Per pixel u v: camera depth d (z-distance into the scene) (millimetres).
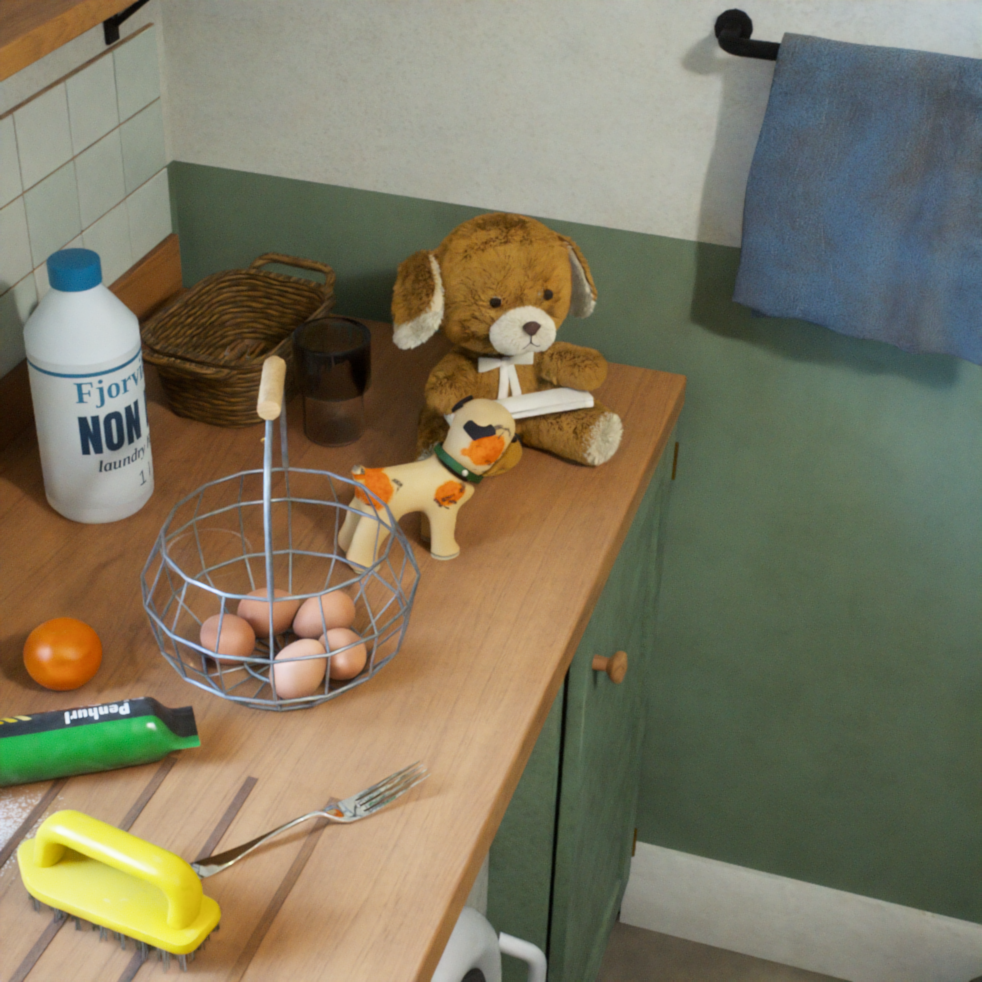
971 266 1669
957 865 2172
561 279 1625
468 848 1255
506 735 1363
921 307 1694
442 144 1859
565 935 1839
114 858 1128
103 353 1500
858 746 2120
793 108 1635
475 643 1463
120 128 1825
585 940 2058
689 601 2083
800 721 2128
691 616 2094
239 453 1714
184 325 1807
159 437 1736
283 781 1310
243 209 1983
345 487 1666
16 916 1186
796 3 1660
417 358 1895
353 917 1195
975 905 2198
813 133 1641
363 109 1866
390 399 1815
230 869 1230
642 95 1759
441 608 1504
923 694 2048
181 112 1940
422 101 1839
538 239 1613
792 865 2260
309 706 1381
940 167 1622
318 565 1554
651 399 1832
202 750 1337
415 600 1513
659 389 1851
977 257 1662
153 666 1424
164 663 1427
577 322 1925
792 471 1940
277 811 1282
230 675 1417
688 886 2312
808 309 1746
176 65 1909
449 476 1524
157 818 1272
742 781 2209
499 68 1792
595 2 1722
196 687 1402
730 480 1973
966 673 2013
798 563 2004
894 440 1879
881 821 2173
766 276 1735
